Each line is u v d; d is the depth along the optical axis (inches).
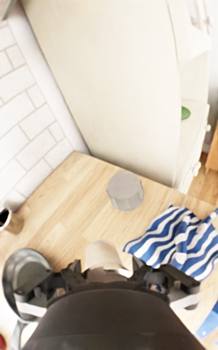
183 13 3.75
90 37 7.78
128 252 10.13
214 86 34.98
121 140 16.38
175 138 11.27
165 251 9.23
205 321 18.30
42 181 19.12
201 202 11.46
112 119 14.48
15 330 4.94
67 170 19.27
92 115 15.98
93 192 15.64
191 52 6.08
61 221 14.15
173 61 6.50
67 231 13.21
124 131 14.83
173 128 10.64
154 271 4.47
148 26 5.33
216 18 16.24
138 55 7.44
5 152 13.44
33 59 11.53
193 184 49.90
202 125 23.06
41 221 14.73
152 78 8.36
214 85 34.71
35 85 13.25
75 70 11.59
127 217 12.72
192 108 26.76
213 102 39.62
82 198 15.48
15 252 11.02
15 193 15.96
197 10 6.42
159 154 14.12
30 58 11.19
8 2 3.50
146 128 12.57
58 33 8.41
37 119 15.34
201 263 7.73
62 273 4.15
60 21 7.15
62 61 11.33
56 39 9.12
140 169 18.58
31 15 6.99
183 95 29.65
